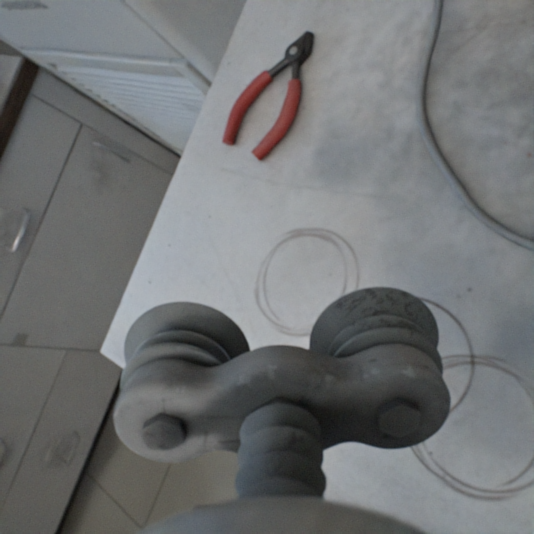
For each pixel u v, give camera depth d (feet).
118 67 2.121
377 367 0.281
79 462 4.752
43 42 2.250
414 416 0.281
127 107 2.842
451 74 0.912
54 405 4.259
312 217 1.004
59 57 2.349
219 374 0.297
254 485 0.222
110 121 3.780
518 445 0.717
